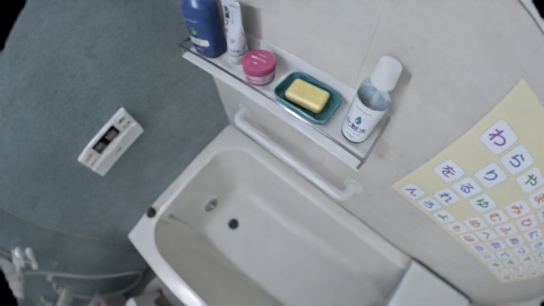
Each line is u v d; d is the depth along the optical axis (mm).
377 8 220
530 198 188
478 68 175
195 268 907
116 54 385
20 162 244
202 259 1051
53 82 269
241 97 715
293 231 1201
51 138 326
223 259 1134
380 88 243
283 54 410
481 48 154
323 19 290
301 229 1183
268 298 1049
